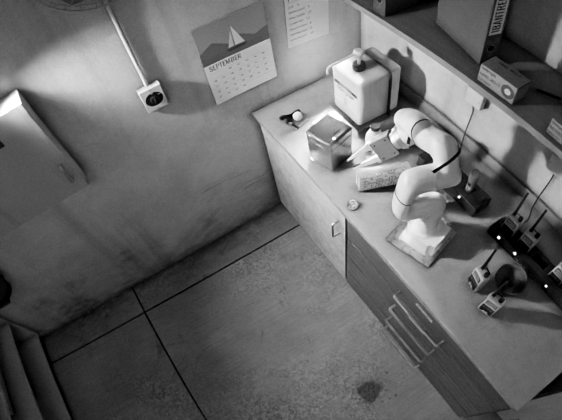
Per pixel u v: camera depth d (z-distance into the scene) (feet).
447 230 4.945
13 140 4.403
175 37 4.981
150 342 7.918
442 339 4.984
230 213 8.503
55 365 7.820
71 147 5.343
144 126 5.780
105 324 8.207
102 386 7.519
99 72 4.773
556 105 3.545
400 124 4.276
